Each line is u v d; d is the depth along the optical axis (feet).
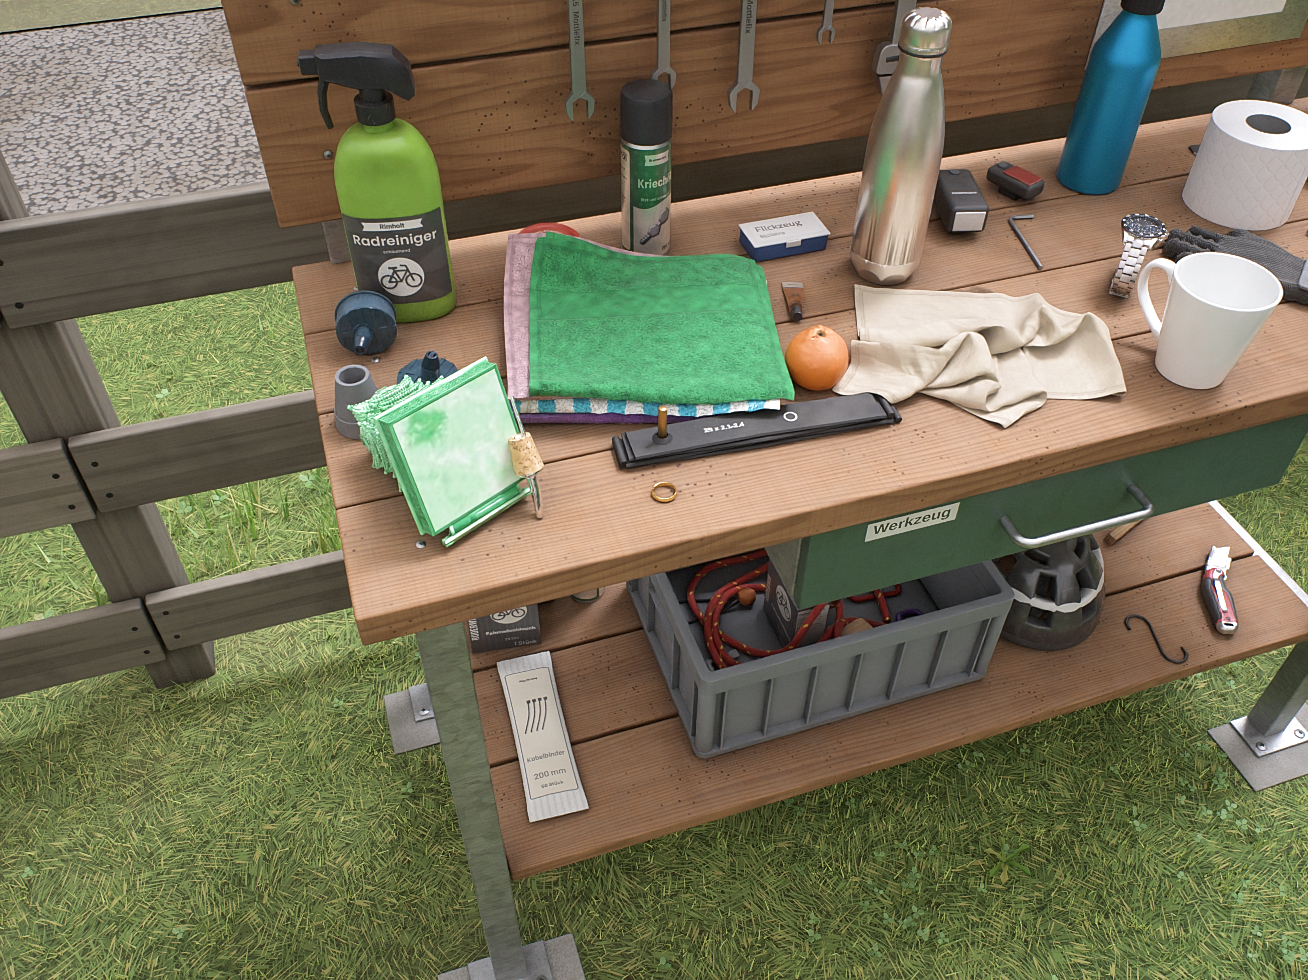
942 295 3.666
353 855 5.061
